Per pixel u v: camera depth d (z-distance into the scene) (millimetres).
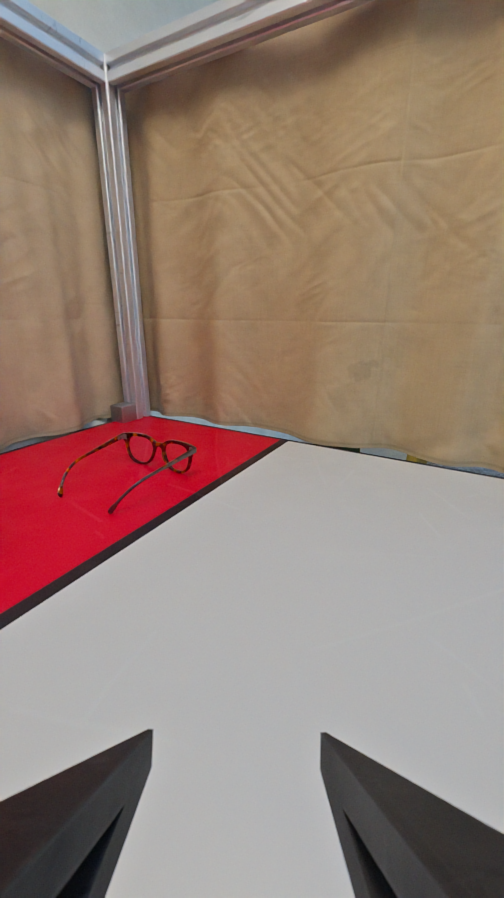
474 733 214
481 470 2726
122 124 684
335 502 475
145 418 844
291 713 224
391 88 498
